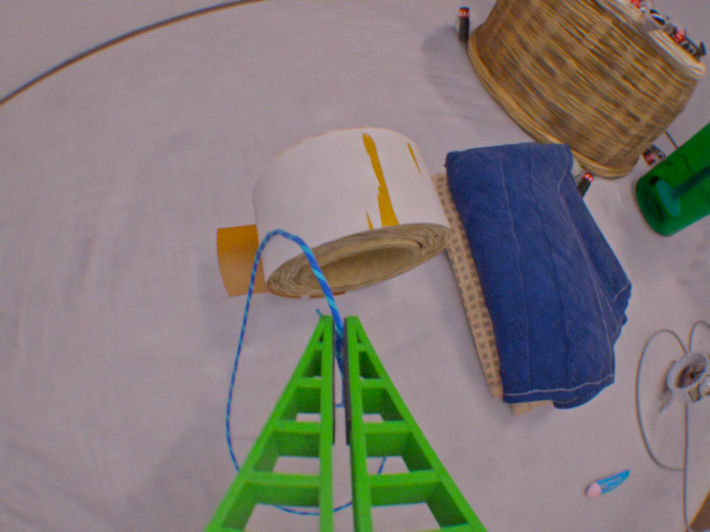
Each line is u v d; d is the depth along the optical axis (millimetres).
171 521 156
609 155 307
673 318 286
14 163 219
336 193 142
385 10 381
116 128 252
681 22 313
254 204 178
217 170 252
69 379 174
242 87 289
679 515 197
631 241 310
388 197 144
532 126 318
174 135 258
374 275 214
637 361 257
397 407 84
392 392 89
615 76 226
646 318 277
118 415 175
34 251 198
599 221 308
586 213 261
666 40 174
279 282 179
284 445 79
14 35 192
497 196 219
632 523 193
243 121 274
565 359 192
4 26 173
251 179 254
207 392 195
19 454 139
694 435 237
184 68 289
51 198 217
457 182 231
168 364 196
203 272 223
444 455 205
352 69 320
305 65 312
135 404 181
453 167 234
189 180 245
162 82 279
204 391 195
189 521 159
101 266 208
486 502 195
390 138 160
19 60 224
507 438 215
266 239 150
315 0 368
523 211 218
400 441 80
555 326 197
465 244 240
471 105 330
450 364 229
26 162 222
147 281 212
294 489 63
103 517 143
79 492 145
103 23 270
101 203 225
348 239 147
